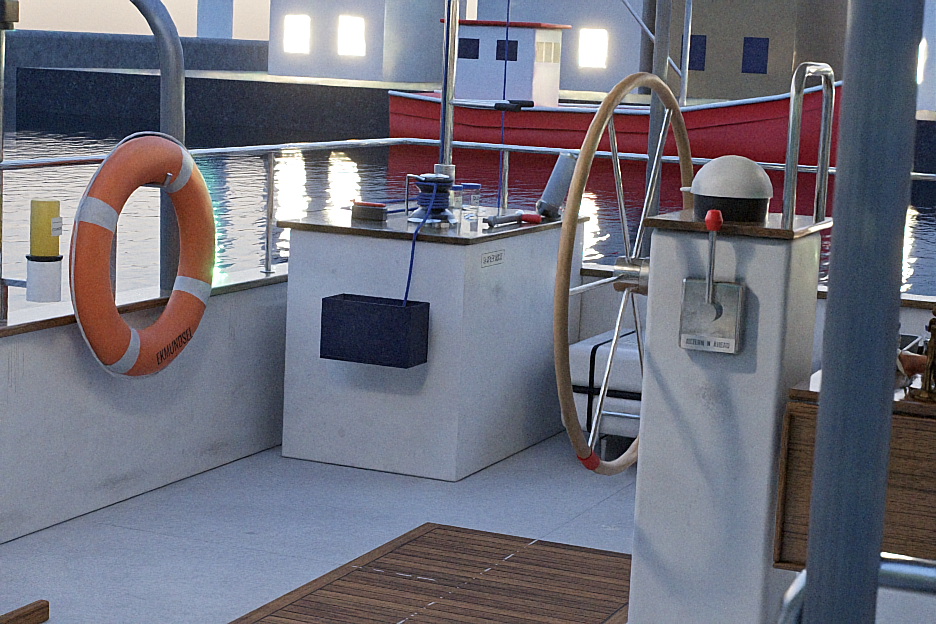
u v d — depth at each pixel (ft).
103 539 17.282
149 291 19.247
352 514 18.629
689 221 13.225
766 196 13.448
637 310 14.193
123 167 17.432
